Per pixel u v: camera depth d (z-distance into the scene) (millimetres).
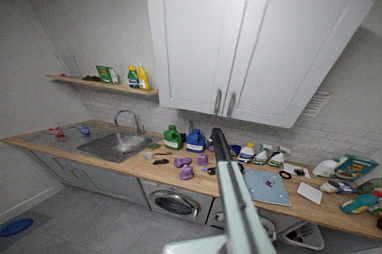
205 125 1164
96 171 990
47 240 1007
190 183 800
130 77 901
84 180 1166
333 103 842
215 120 1109
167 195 932
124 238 1085
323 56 481
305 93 568
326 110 877
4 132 938
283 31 469
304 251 1179
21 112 980
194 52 571
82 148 1014
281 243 1214
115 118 974
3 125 925
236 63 555
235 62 554
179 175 849
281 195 779
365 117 852
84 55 1011
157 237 1123
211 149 1136
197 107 727
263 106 651
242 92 631
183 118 1170
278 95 604
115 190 1172
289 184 915
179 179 817
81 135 1126
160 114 1198
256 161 1049
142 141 1268
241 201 378
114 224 1169
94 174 1052
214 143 800
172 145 1082
